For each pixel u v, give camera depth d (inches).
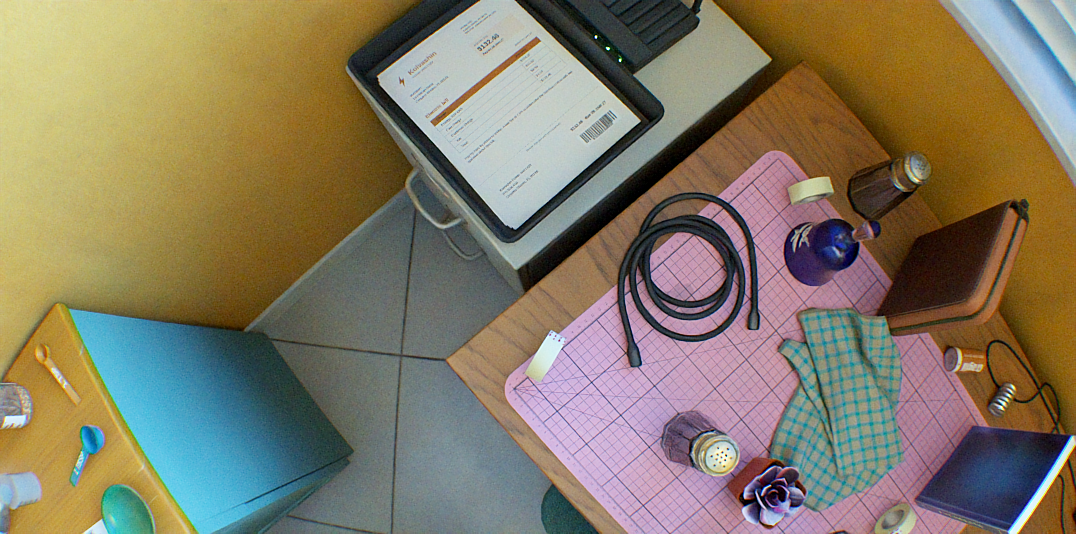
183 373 36.28
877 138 31.88
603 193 31.24
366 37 32.56
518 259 30.72
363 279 57.78
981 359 26.40
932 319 22.87
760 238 28.47
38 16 14.18
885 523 25.68
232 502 30.76
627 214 28.68
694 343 27.73
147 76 21.71
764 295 28.07
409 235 58.44
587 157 31.28
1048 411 27.06
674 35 31.55
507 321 27.91
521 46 32.20
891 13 24.09
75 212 23.76
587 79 31.93
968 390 27.44
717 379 27.48
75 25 16.13
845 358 26.69
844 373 26.67
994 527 19.15
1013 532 18.07
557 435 27.08
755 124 29.42
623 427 27.15
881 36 25.84
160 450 27.73
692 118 31.90
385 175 50.66
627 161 31.51
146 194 27.92
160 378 32.95
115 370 28.52
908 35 24.13
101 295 30.69
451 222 37.27
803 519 26.44
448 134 31.42
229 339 47.59
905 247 28.57
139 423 27.53
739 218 28.29
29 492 23.99
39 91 16.74
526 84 31.86
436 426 55.80
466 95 31.75
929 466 26.75
